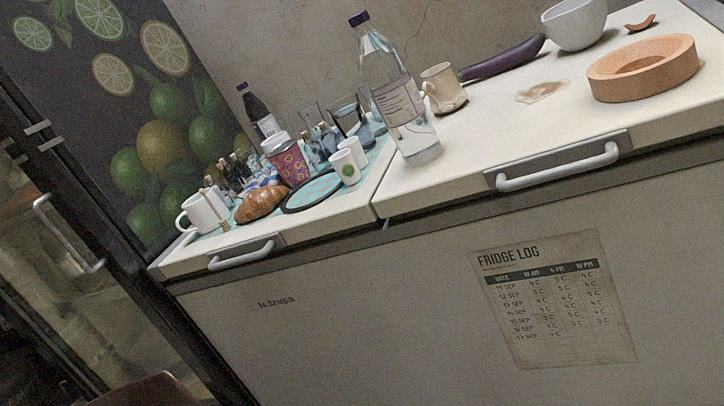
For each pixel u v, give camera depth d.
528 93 0.911
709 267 0.720
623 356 0.851
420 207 0.805
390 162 0.968
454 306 0.907
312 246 0.940
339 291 0.977
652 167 0.666
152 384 0.647
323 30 1.404
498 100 0.959
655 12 0.964
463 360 0.976
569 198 0.729
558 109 0.785
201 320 1.170
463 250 0.834
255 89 1.575
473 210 0.784
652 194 0.688
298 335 1.090
